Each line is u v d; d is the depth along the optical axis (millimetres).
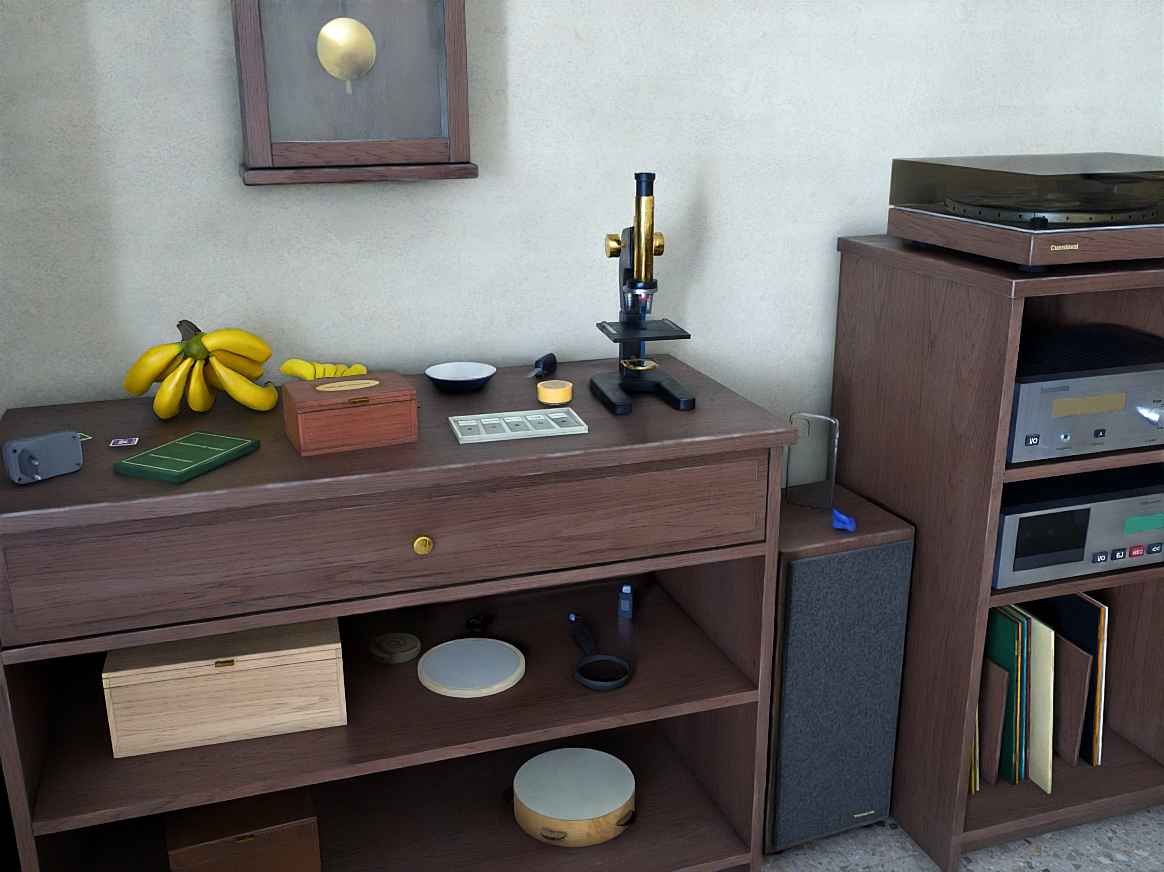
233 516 1305
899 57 1891
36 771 1395
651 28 1745
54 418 1547
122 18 1516
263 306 1681
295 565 1343
